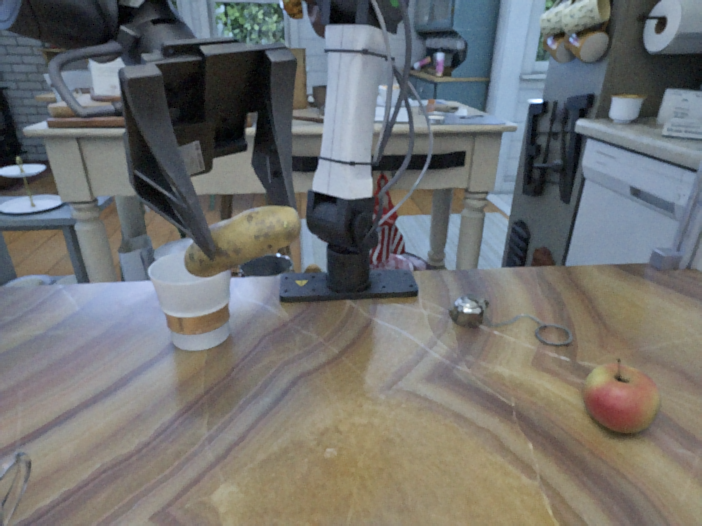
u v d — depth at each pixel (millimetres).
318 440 426
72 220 1801
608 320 613
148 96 271
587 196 1448
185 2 4200
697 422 453
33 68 4292
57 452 414
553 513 364
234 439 427
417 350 550
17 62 4259
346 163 565
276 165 343
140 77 262
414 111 1654
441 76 3612
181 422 445
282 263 1751
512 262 1994
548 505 370
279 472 395
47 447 419
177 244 1818
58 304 640
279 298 649
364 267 647
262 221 315
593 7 1284
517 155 3706
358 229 596
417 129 1364
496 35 3454
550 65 1668
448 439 428
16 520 358
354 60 533
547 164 1662
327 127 574
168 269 560
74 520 357
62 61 308
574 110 1498
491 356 541
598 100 1416
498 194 3791
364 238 604
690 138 1129
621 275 730
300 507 366
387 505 368
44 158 4627
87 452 414
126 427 440
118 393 481
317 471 396
